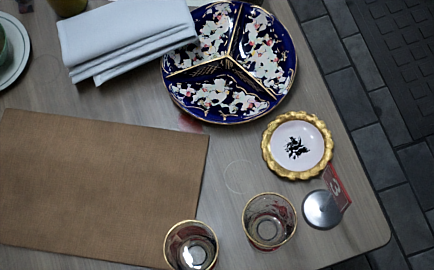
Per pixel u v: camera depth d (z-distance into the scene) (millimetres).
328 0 1916
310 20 1898
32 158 970
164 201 943
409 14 1887
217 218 938
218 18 1027
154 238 925
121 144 980
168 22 961
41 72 1043
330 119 984
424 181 1700
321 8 1908
